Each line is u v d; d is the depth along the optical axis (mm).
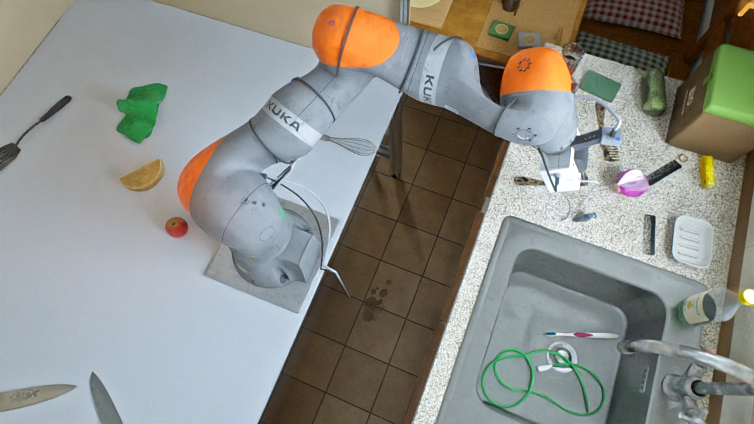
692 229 1143
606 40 1865
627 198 1185
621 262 1125
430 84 885
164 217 1414
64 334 1301
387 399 1881
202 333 1285
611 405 1161
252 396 1220
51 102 1585
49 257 1384
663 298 1091
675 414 1003
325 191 1422
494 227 1173
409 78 893
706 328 1065
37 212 1439
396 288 2040
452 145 2280
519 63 841
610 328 1236
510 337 1239
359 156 1459
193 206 954
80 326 1307
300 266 1196
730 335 1039
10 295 1348
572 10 1615
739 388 814
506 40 1577
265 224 967
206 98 1563
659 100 1223
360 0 1317
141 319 1306
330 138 1458
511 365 1214
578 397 1180
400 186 2214
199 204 943
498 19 1615
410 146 2288
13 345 1296
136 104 1491
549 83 813
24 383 1258
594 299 1264
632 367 1135
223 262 1342
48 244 1400
